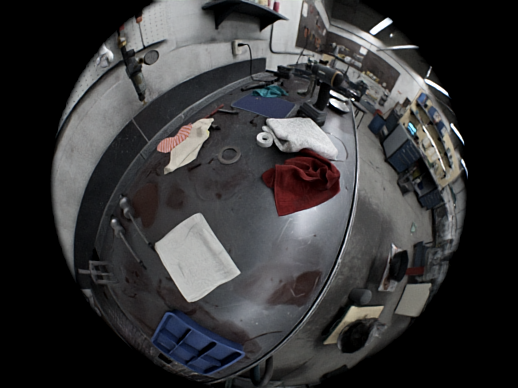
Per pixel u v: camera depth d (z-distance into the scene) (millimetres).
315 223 282
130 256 187
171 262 210
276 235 268
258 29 418
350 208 301
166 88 344
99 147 162
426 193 949
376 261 872
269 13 218
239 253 245
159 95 326
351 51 1541
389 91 1699
